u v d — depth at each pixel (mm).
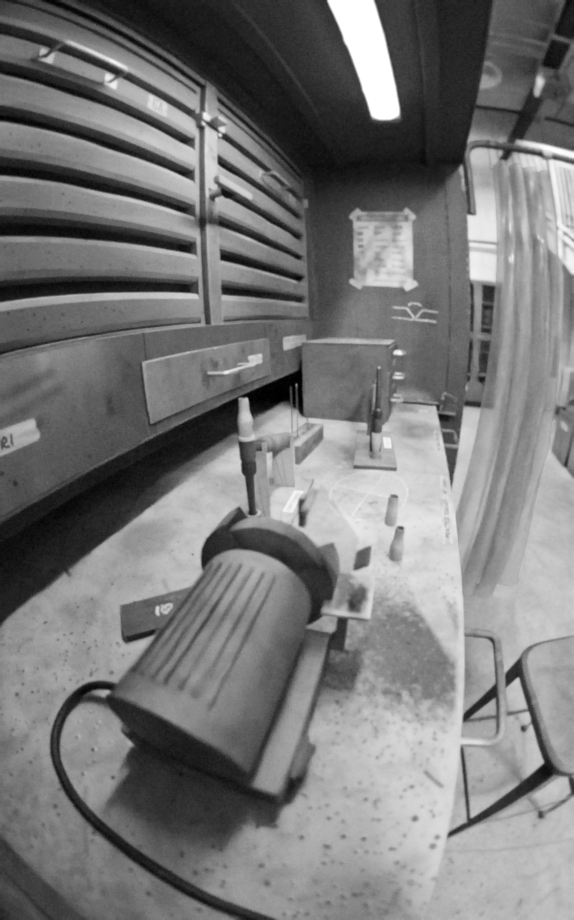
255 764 158
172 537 481
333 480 636
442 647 278
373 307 1106
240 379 688
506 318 4327
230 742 124
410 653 278
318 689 226
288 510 524
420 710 219
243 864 108
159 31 216
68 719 201
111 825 121
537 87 1122
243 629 179
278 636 190
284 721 189
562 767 256
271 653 178
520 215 2998
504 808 321
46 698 215
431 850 103
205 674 144
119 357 388
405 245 975
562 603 1207
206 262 533
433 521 487
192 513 544
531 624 1153
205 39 280
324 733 212
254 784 144
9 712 187
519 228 3150
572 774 237
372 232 997
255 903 78
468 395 4622
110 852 98
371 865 102
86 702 223
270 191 736
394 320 1096
